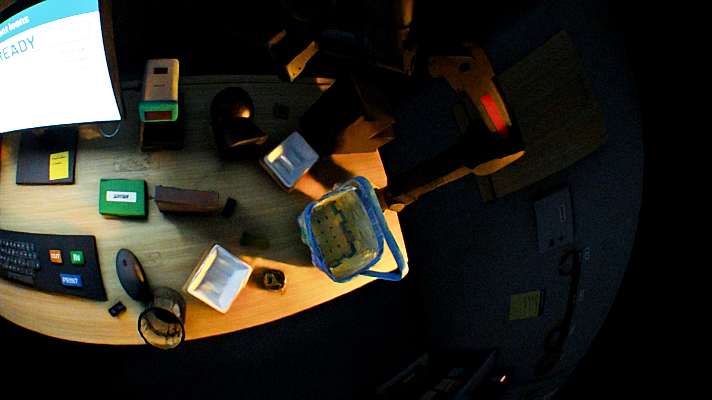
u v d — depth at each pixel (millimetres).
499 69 1064
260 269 534
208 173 560
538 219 841
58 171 386
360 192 555
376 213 420
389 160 1977
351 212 603
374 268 649
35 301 243
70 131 424
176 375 941
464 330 1271
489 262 1193
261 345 1229
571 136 642
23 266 251
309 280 568
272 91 705
